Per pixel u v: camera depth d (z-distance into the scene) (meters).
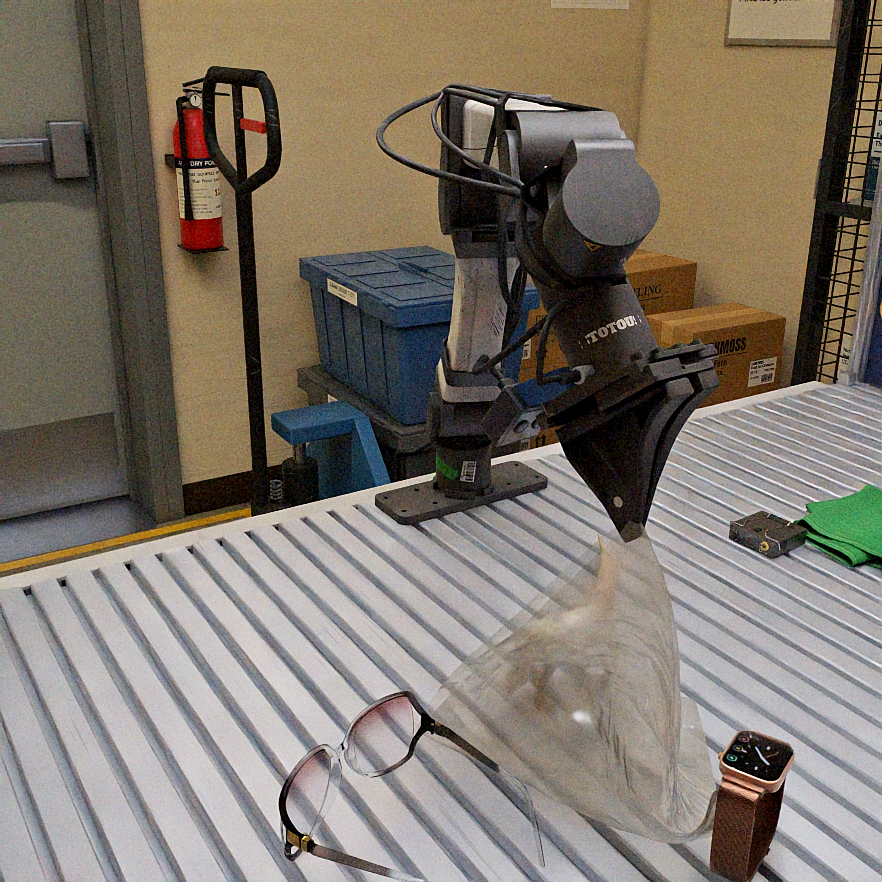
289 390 3.047
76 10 2.612
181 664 0.870
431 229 3.123
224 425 2.974
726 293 3.209
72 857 0.667
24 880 0.649
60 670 0.861
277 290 2.927
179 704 0.839
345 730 0.809
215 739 0.779
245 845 0.678
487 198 0.911
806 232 2.909
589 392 0.639
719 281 3.225
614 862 0.667
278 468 3.107
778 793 0.680
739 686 0.847
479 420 1.106
